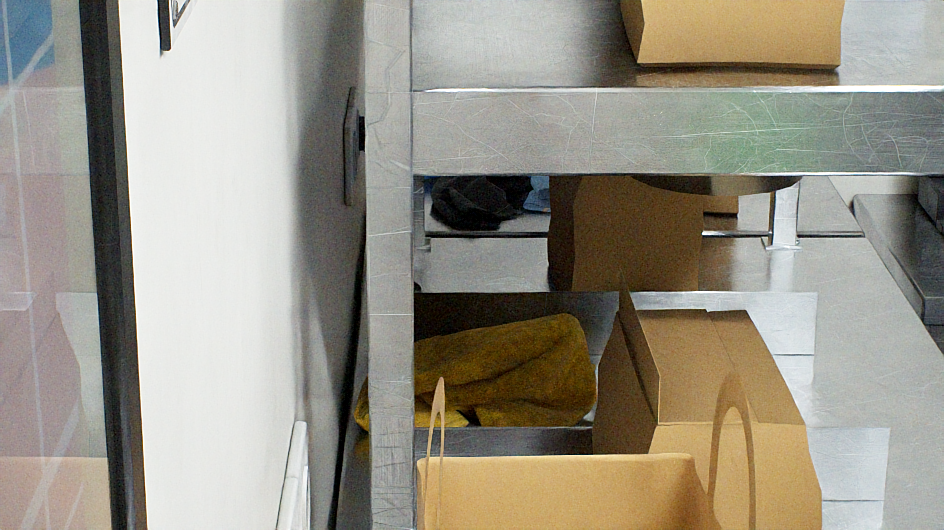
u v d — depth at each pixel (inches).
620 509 50.30
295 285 52.50
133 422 19.90
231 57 36.23
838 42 51.58
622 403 59.70
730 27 51.70
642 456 49.83
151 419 26.06
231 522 36.17
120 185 19.09
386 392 51.33
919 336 83.68
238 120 37.49
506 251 93.80
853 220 98.61
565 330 75.83
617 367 62.05
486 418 73.93
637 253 82.54
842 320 85.41
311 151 59.23
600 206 81.56
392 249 50.03
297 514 47.91
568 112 50.19
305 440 50.82
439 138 50.35
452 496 49.95
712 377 58.50
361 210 98.27
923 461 71.91
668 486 50.22
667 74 51.32
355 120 82.16
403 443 51.82
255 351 40.94
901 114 50.38
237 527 37.25
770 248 94.28
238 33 37.52
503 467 49.74
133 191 24.53
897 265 105.08
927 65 52.40
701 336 61.64
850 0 60.30
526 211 99.69
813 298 80.81
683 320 62.95
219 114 34.22
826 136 50.53
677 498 50.34
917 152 50.72
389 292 50.41
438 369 73.84
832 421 75.24
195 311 30.80
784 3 51.36
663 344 60.98
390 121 48.92
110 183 18.81
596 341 81.25
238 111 37.49
